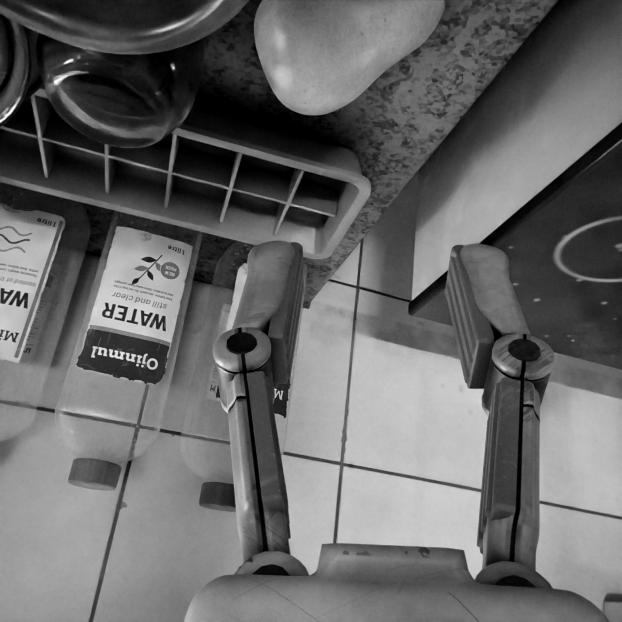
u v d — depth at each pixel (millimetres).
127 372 478
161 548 548
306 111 330
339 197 480
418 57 371
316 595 81
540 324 482
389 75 385
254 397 119
